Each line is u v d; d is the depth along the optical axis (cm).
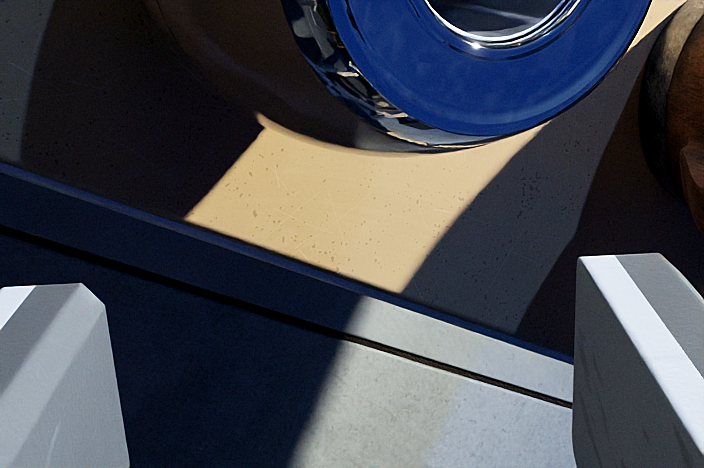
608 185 52.0
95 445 9.4
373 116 29.0
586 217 51.9
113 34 39.9
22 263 117.1
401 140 30.2
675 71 48.5
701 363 7.6
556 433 157.5
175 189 42.6
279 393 135.4
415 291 48.8
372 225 46.9
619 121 51.2
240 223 44.2
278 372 134.6
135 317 124.4
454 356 145.7
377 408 142.5
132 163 41.6
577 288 10.1
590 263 9.7
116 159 41.3
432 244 48.5
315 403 138.1
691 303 8.7
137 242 122.1
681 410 6.9
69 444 8.6
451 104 28.9
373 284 47.8
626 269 9.5
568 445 159.2
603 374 9.1
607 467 9.2
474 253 49.7
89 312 9.7
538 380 153.3
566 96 30.4
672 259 55.1
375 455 144.5
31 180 40.6
